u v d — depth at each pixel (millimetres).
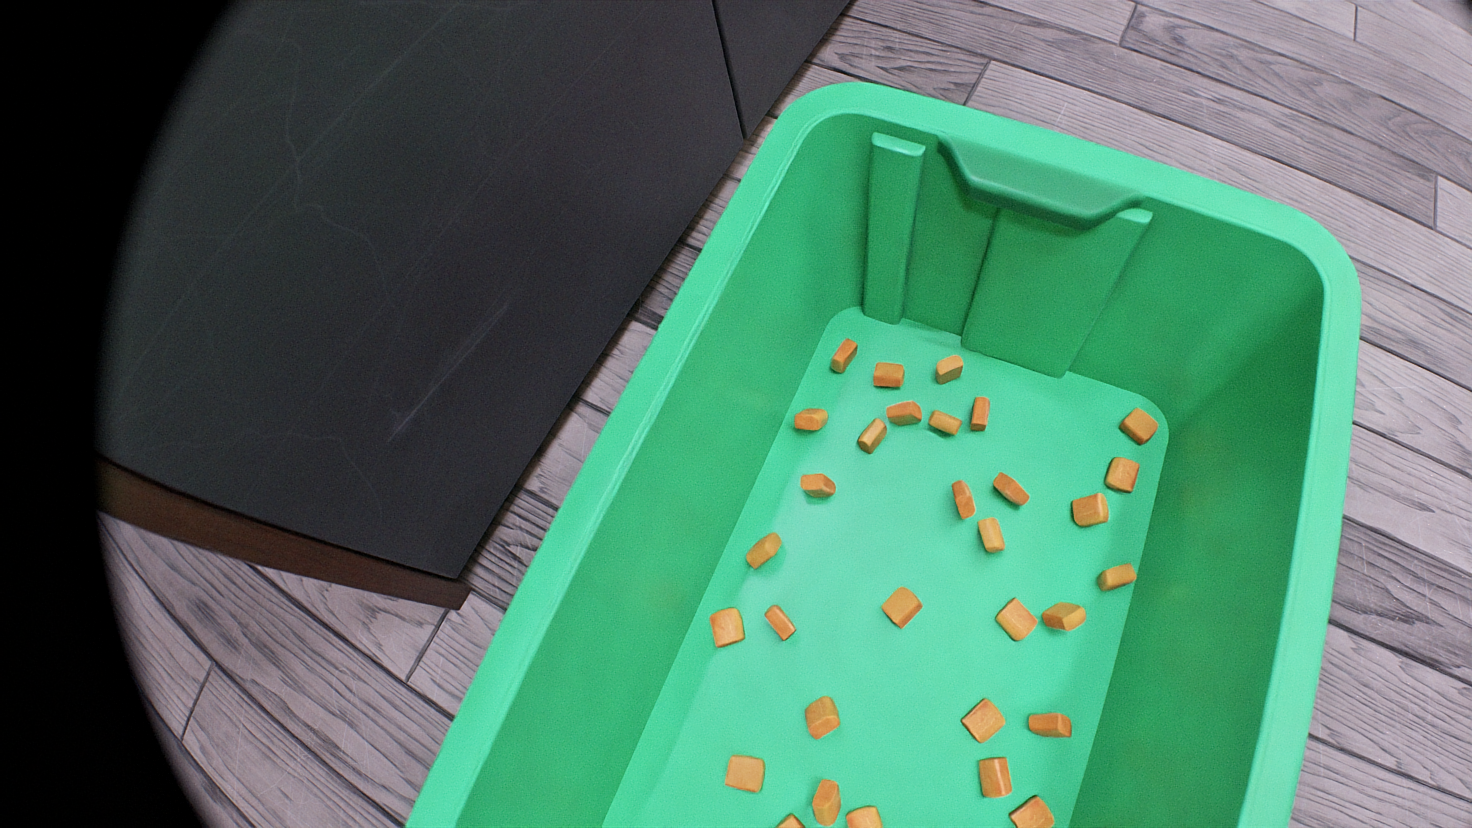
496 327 418
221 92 209
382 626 496
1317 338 344
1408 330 562
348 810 445
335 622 498
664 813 434
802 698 459
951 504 506
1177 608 399
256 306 263
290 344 287
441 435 409
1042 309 480
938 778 438
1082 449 519
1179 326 454
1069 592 479
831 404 540
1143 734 377
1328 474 313
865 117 408
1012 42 704
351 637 493
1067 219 380
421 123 305
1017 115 663
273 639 493
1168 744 345
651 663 432
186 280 227
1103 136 650
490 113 342
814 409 524
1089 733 444
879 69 692
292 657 487
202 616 500
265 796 446
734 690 463
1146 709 386
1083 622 452
